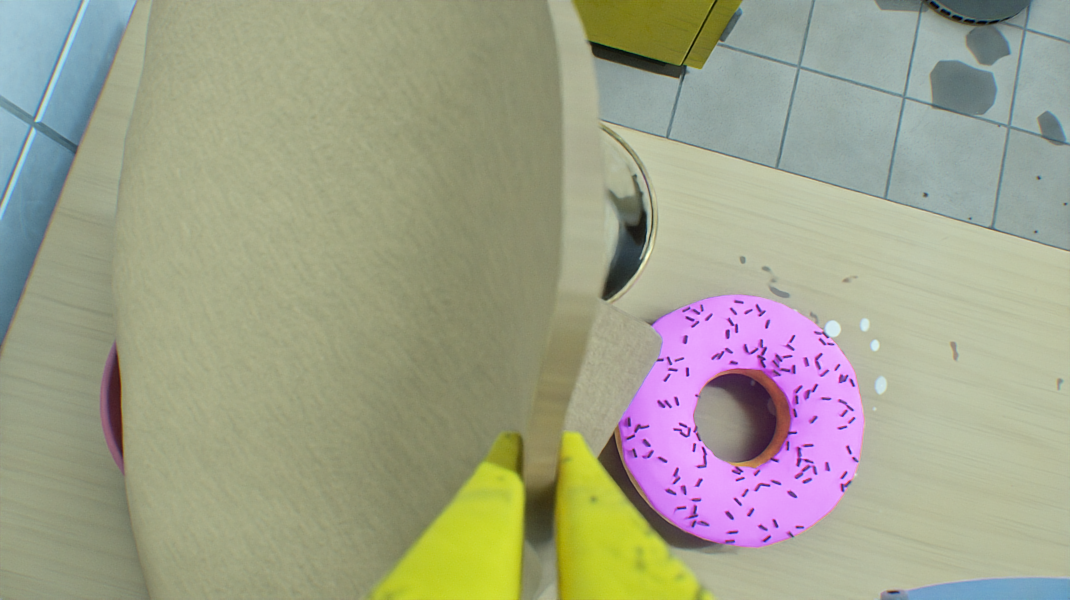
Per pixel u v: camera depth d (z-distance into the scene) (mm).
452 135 129
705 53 1223
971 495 339
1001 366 350
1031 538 338
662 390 303
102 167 338
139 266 184
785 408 316
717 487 299
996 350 351
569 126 79
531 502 100
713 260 349
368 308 147
